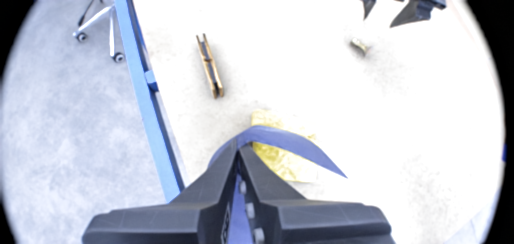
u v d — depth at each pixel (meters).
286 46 0.480
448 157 0.438
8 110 1.274
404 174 0.422
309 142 0.213
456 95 0.481
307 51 0.480
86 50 1.421
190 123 0.422
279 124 0.397
